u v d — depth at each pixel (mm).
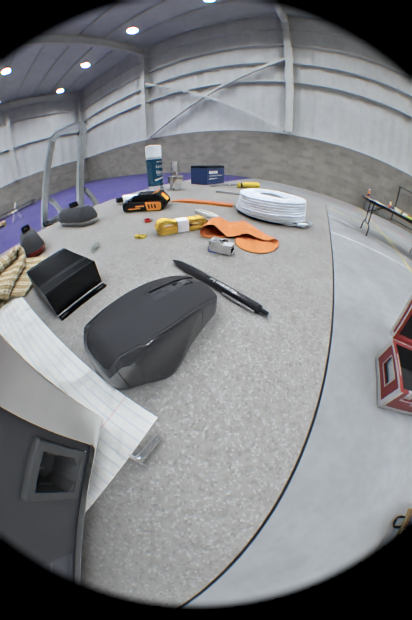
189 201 499
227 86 5099
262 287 210
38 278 181
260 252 268
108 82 6672
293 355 142
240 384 127
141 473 80
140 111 7912
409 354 645
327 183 6000
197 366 140
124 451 89
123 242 308
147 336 117
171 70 5195
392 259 1972
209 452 92
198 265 244
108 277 230
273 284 214
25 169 8650
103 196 4927
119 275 232
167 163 9681
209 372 136
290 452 86
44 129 7877
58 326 167
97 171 13090
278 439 94
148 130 8585
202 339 159
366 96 2189
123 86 6745
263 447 91
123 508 59
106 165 12151
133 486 72
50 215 4087
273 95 4561
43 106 6284
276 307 185
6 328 159
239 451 91
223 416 110
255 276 226
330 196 6270
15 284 212
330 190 6107
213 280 204
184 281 166
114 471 78
